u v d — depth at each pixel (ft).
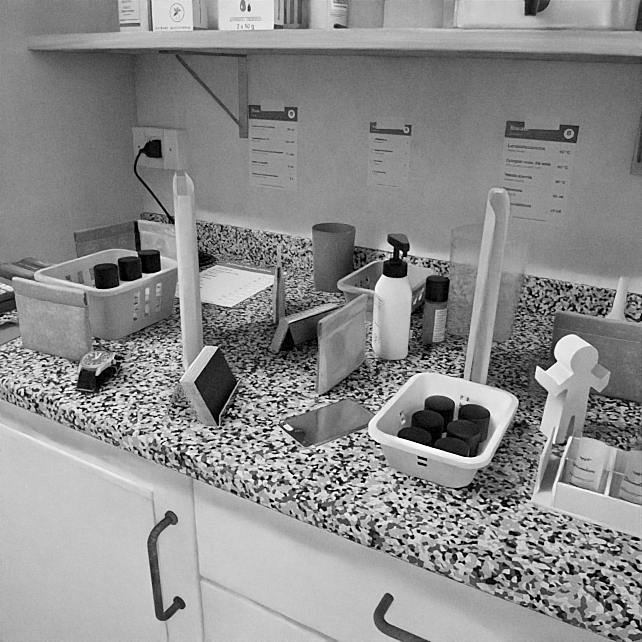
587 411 2.291
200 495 2.132
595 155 2.888
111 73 3.869
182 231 2.197
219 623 2.326
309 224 3.766
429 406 2.090
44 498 2.661
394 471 1.917
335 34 2.467
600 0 2.030
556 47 2.103
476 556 1.581
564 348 1.999
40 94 3.461
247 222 3.983
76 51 3.475
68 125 3.671
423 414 2.038
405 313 2.579
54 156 3.630
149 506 2.277
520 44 2.155
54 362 2.549
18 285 2.541
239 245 3.999
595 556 1.586
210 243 4.110
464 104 3.104
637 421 2.230
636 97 2.730
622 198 2.890
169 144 3.956
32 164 3.512
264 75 3.591
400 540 1.661
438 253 3.425
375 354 2.712
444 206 3.324
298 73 3.485
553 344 2.407
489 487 1.852
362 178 3.502
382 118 3.327
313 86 3.466
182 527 2.242
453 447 1.860
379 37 2.386
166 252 3.610
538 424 2.197
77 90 3.674
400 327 2.596
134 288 2.747
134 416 2.174
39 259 3.687
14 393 2.362
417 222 3.427
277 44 2.602
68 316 2.483
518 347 2.823
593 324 2.321
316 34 2.505
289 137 3.636
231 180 3.940
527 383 2.492
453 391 2.183
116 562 2.541
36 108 3.458
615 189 2.893
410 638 1.703
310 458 1.970
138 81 4.048
